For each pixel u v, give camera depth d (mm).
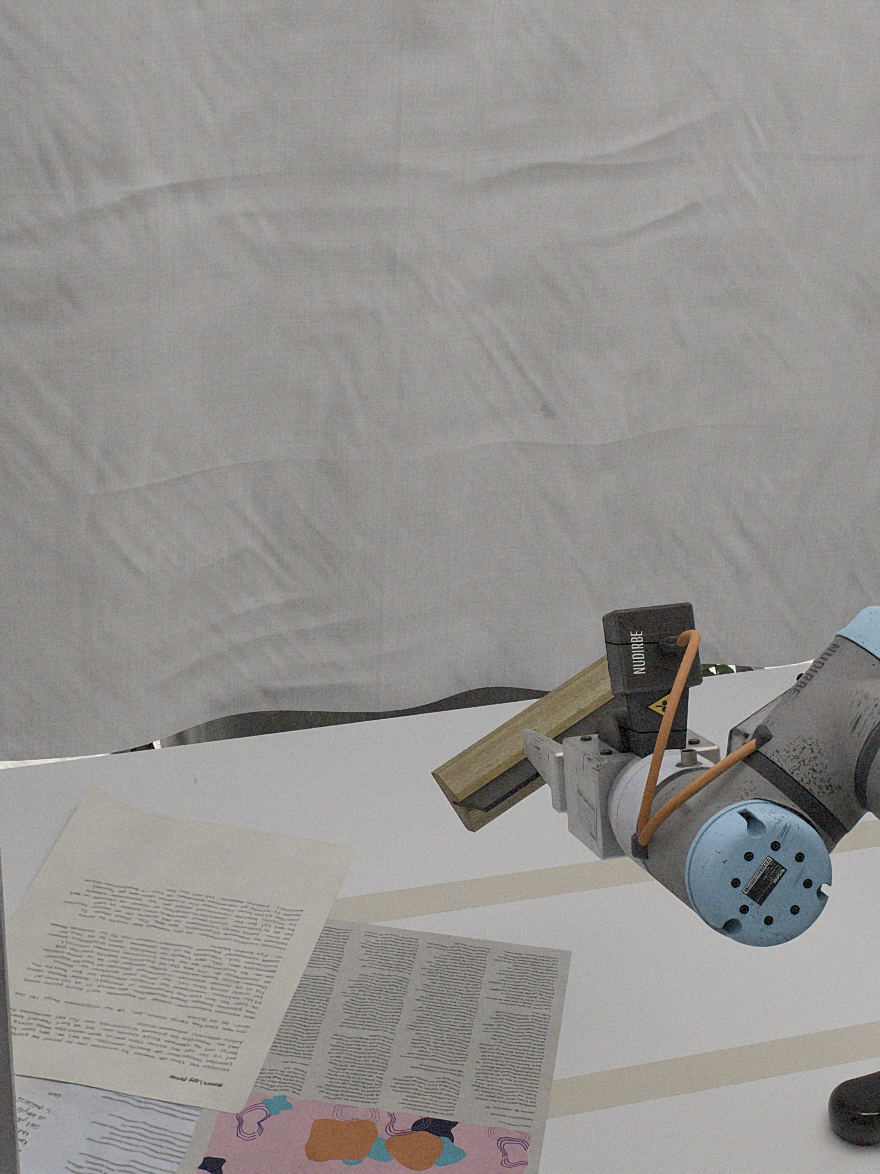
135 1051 1323
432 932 1451
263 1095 1294
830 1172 1261
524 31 1493
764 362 1675
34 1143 1248
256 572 1636
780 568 1760
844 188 1612
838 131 1590
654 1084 1323
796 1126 1295
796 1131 1291
